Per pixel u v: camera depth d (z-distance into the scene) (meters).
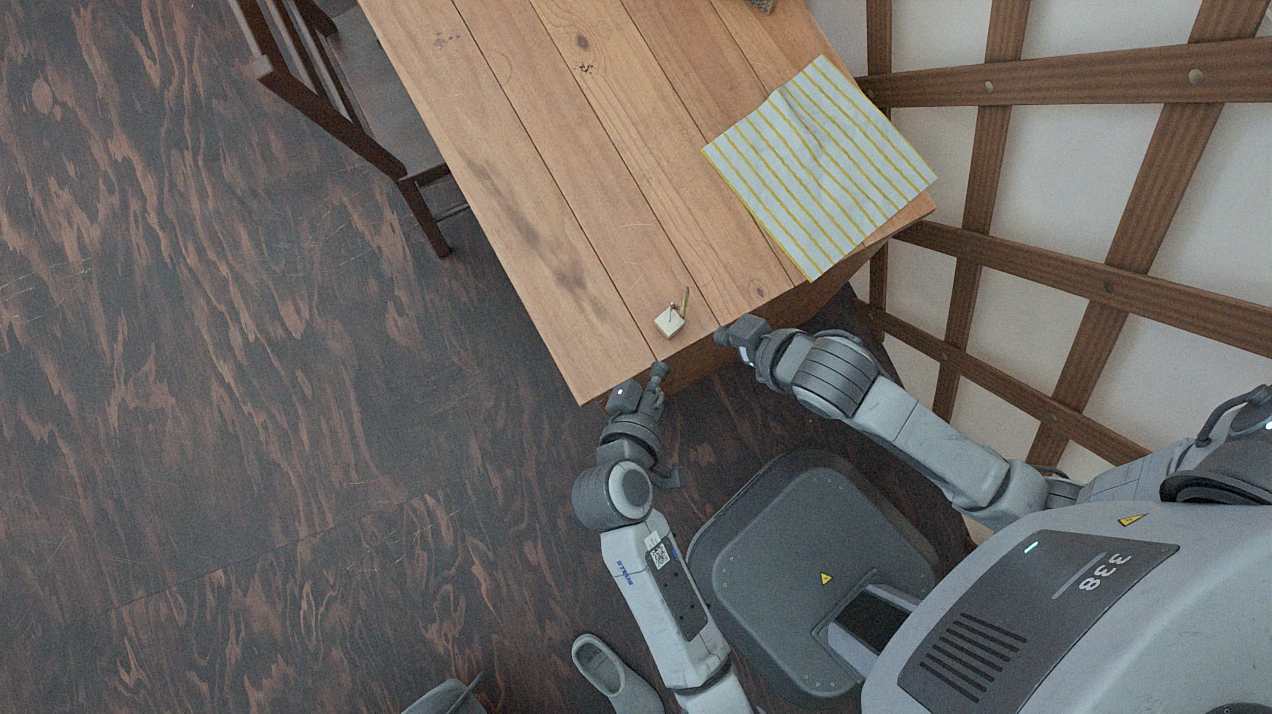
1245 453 0.485
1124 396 1.061
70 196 1.900
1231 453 0.493
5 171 1.912
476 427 1.801
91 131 1.927
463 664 1.716
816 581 1.486
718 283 1.060
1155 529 0.490
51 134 1.927
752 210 1.075
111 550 1.761
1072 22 0.865
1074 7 0.852
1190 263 0.856
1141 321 0.967
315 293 1.856
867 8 1.176
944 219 1.321
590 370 1.042
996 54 0.965
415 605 1.737
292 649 1.723
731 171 1.084
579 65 1.114
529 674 1.711
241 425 1.805
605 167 1.088
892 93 1.213
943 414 1.612
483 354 1.828
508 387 1.815
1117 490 0.681
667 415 1.802
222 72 1.951
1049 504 0.783
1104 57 0.798
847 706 1.695
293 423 1.805
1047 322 1.165
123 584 1.749
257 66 1.021
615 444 0.804
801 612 1.477
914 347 1.588
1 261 1.874
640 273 1.063
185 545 1.762
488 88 1.109
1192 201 0.819
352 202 1.892
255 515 1.772
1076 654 0.427
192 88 1.944
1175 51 0.718
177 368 1.828
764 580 1.487
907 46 1.181
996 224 1.180
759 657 1.495
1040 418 1.222
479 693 1.705
